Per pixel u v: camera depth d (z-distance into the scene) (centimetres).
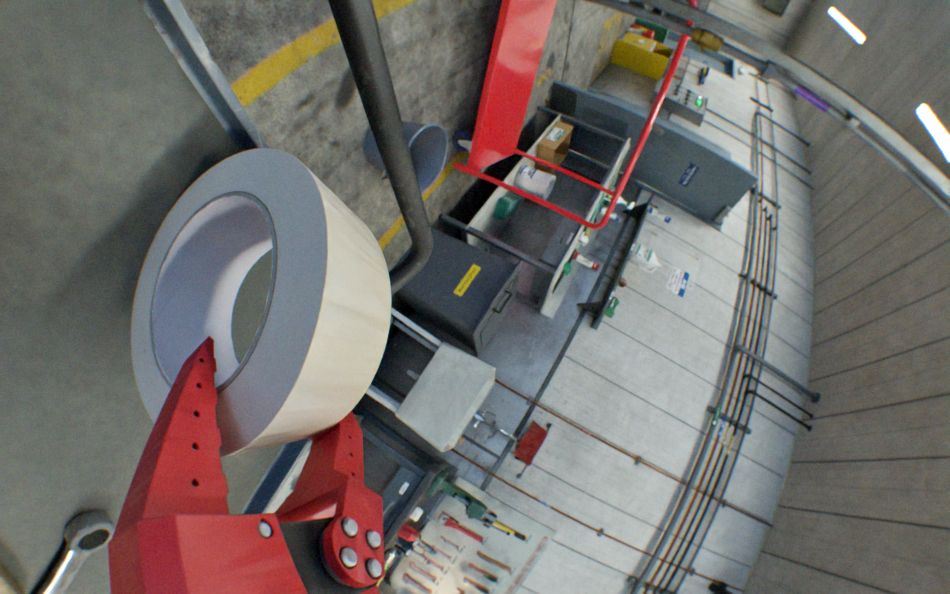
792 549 137.3
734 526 176.6
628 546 178.4
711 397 220.1
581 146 313.1
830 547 110.1
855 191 215.8
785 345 232.3
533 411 224.3
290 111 84.4
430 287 189.9
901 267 140.2
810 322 239.5
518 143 273.5
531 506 197.5
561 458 210.1
